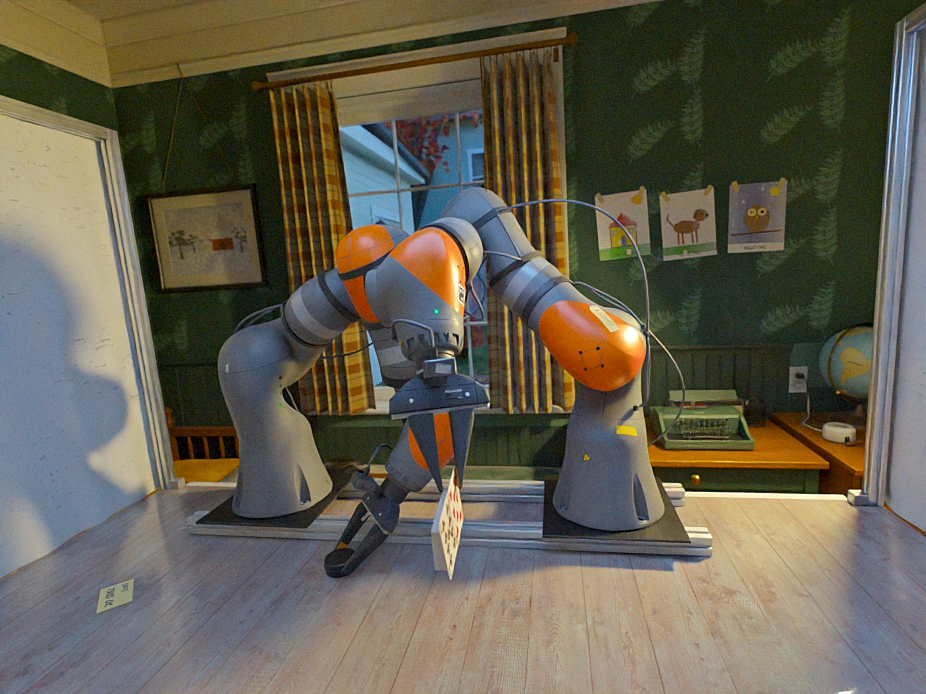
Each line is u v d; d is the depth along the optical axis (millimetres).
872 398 1050
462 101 2254
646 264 2079
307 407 2352
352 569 930
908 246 984
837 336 1846
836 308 1975
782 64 1867
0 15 1917
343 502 1253
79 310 1198
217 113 2318
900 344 1017
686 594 829
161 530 1167
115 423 1281
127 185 2463
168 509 1277
